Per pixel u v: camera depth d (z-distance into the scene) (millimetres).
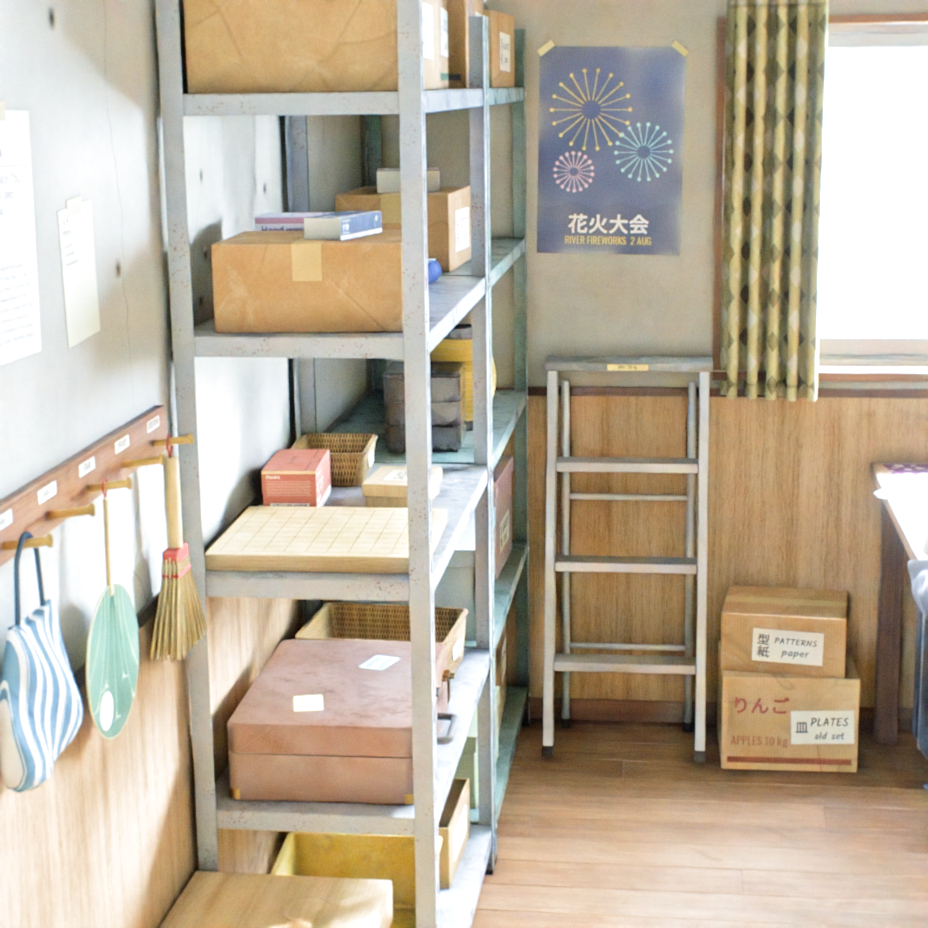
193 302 2886
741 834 3953
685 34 4275
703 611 4344
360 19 2636
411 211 2639
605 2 4283
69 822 2318
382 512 3099
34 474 2183
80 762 2358
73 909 2337
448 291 3274
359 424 4057
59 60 2253
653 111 4322
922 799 4129
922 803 4106
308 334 2733
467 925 3339
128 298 2546
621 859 3834
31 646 2020
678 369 4329
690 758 4400
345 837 3386
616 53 4304
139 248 2595
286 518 3066
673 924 3535
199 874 2887
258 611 3350
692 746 4479
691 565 4328
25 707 2009
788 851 3861
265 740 2898
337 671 3153
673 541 4544
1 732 1986
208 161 2967
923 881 3708
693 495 4462
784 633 4267
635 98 4321
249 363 3266
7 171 2080
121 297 2514
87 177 2365
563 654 4427
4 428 2085
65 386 2290
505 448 4548
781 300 4362
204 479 2966
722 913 3579
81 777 2363
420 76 2595
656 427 4486
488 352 3555
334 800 2907
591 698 4662
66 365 2293
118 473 2460
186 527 2790
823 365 4472
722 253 4350
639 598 4587
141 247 2605
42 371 2207
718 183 4332
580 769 4340
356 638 3660
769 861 3813
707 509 4345
